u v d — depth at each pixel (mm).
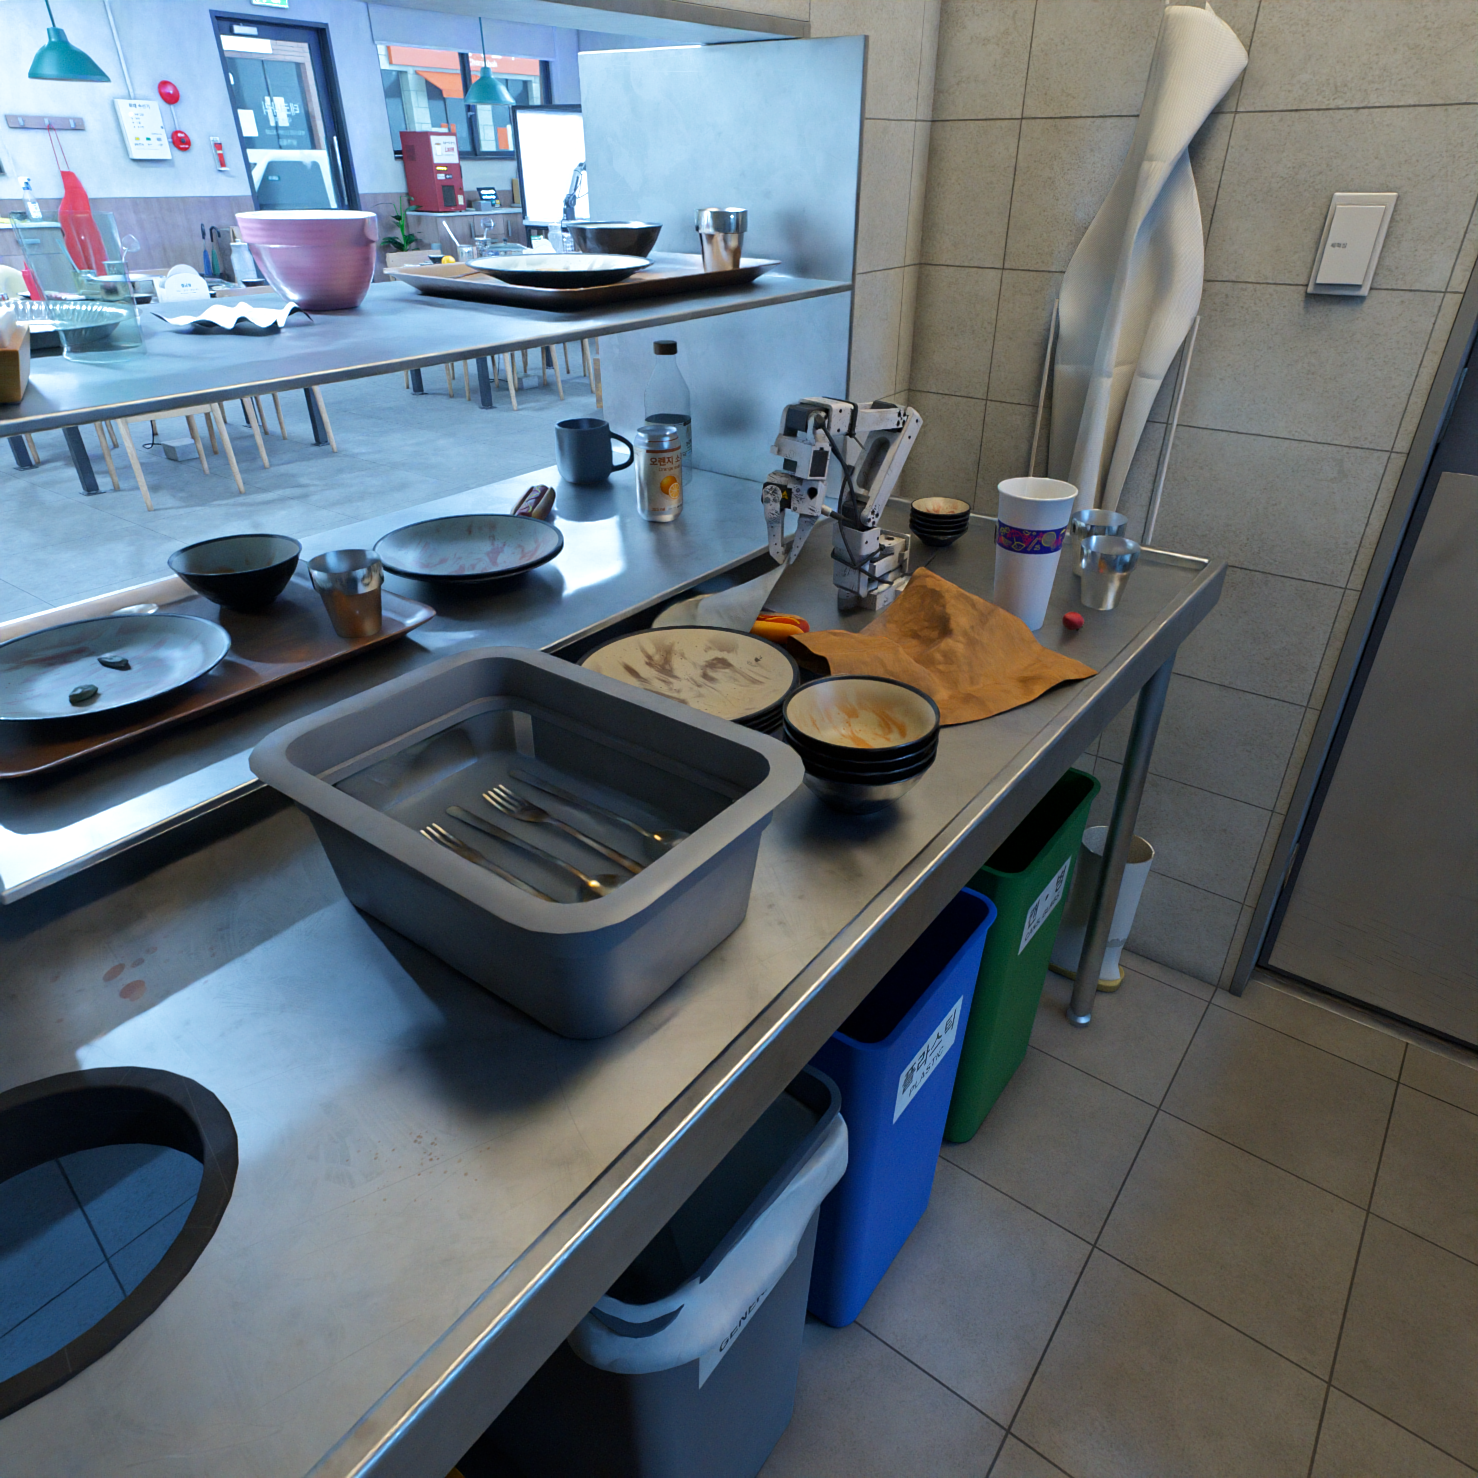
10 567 3808
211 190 8056
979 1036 1470
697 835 639
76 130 7271
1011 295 1626
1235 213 1406
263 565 1185
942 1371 1314
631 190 1527
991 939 1367
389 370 860
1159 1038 1802
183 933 754
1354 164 1312
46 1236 965
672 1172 586
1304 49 1297
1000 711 1048
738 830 644
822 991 688
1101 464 1606
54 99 7126
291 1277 526
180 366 822
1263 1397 1292
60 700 930
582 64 1491
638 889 592
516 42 9774
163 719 914
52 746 873
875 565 1258
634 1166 562
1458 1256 1458
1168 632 1226
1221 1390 1299
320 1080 635
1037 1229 1484
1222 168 1395
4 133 6968
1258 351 1454
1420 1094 1702
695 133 1425
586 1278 542
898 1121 1204
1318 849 1792
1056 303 1568
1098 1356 1332
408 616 1104
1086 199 1508
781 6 1253
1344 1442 1251
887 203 1566
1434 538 1504
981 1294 1400
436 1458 478
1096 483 1569
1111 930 1835
